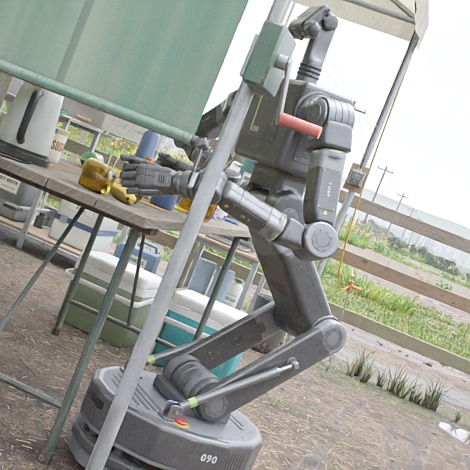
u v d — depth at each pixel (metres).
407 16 4.744
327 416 4.260
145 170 2.127
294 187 2.431
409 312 11.964
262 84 1.843
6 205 5.332
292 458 3.344
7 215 5.657
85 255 3.740
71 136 19.331
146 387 2.558
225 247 5.156
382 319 9.833
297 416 4.024
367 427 4.364
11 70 2.043
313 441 3.703
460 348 10.220
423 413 5.328
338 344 2.546
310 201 2.203
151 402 2.430
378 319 9.661
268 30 1.838
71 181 2.404
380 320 9.471
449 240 5.600
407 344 5.649
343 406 4.632
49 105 2.456
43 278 4.881
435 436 4.791
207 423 2.440
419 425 4.915
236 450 2.361
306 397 4.498
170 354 2.665
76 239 5.526
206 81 1.951
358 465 3.611
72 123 5.954
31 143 2.446
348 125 2.236
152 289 4.044
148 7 1.984
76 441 2.439
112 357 3.780
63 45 2.029
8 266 4.830
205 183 1.979
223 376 3.895
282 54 1.870
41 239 5.461
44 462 2.391
